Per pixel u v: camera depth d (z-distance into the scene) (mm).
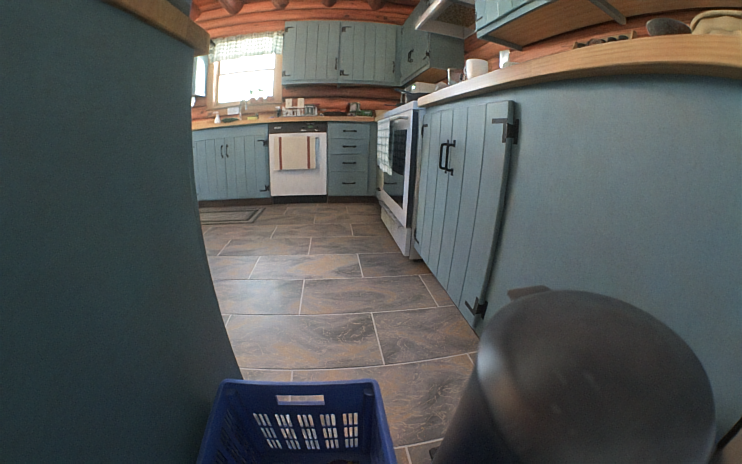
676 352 122
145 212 266
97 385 140
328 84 2830
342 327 1012
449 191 1007
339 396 435
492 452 140
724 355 106
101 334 167
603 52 264
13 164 64
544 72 419
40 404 62
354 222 2272
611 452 81
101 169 178
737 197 108
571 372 144
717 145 129
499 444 133
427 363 839
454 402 679
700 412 63
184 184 370
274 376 750
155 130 271
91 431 108
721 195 135
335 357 857
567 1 578
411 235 1505
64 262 129
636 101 258
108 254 194
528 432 121
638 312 196
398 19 2685
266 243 1774
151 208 280
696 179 176
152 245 282
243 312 1047
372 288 1297
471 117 794
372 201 2938
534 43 1095
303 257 1594
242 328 950
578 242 434
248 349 848
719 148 127
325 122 2505
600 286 374
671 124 202
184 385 311
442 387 737
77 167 142
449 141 977
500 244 718
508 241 679
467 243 877
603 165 358
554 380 144
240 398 410
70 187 135
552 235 510
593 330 175
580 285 425
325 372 789
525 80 498
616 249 340
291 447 493
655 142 240
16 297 68
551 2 599
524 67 476
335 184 2722
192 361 353
